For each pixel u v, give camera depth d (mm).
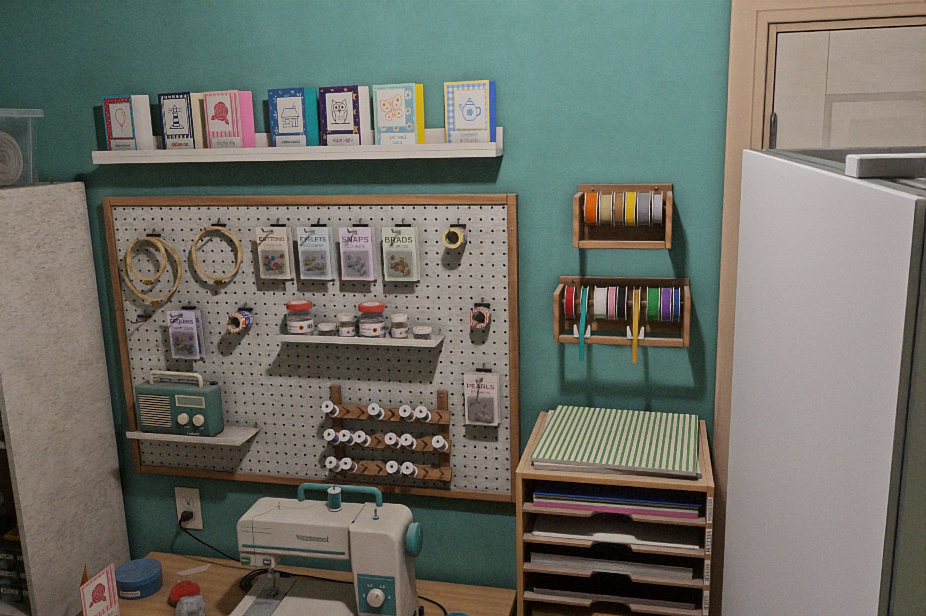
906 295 461
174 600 1945
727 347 1756
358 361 1954
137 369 2103
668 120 1701
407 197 1832
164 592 2026
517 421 1886
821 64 1613
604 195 1706
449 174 1832
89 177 2044
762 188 1019
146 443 2146
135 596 1995
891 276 489
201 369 2059
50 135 2044
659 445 1615
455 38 1765
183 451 2124
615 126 1728
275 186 1934
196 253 1992
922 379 462
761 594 960
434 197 1818
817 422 682
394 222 1859
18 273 1831
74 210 2002
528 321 1862
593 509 1554
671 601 1554
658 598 1565
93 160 1930
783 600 819
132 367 2105
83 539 2063
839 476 604
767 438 940
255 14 1856
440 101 1802
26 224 1851
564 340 1723
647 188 1728
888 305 494
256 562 1777
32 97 2033
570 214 1789
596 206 1687
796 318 782
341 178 1892
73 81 1998
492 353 1872
